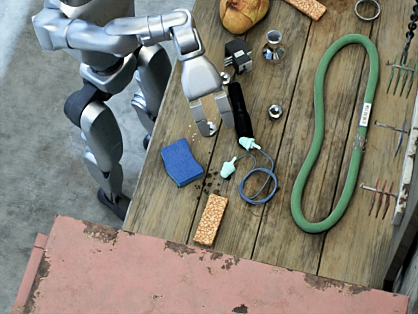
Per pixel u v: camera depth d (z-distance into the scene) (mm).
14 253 3115
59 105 3337
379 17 2387
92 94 2527
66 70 3395
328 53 2324
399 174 2208
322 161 2228
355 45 2356
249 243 2151
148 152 2255
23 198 3195
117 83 2520
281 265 2127
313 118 2275
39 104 3342
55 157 3254
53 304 1488
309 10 2385
